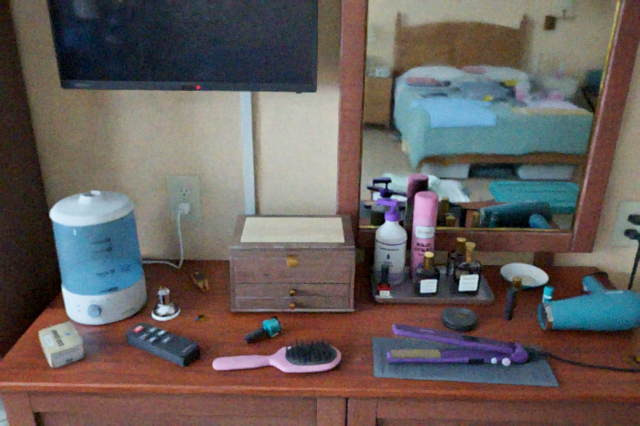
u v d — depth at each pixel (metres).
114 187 1.370
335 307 1.188
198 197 1.372
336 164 1.340
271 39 1.151
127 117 1.302
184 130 1.313
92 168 1.352
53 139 1.325
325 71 1.256
